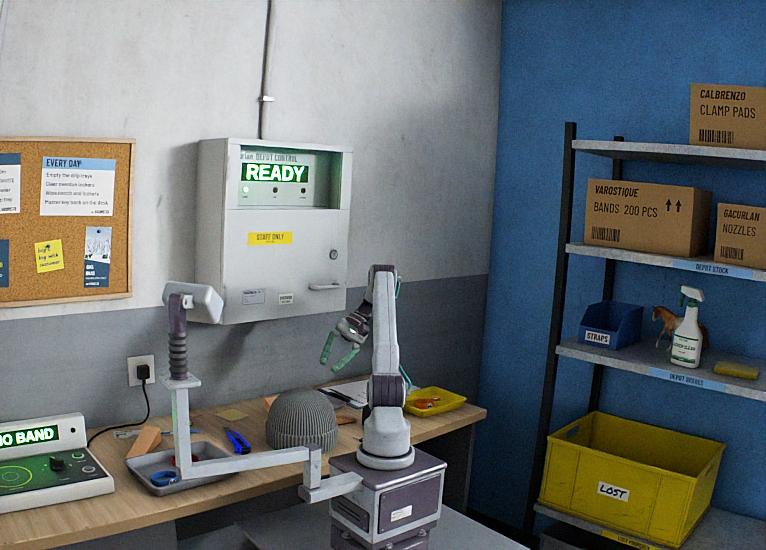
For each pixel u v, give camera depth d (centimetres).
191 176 172.9
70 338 152.0
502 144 269.2
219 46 172.2
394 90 224.2
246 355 194.3
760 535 177.1
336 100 206.2
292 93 193.3
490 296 278.6
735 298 199.5
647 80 218.3
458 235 260.3
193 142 171.7
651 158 203.5
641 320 216.8
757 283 193.1
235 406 189.0
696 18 200.2
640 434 223.2
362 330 164.9
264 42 182.9
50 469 121.8
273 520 140.9
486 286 278.8
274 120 190.2
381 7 214.0
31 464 122.1
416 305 247.5
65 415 134.5
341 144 210.4
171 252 171.6
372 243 226.6
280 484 143.6
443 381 266.2
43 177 139.7
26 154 135.4
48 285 144.4
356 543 126.0
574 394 249.8
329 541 133.7
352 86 210.2
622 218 194.6
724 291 202.5
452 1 239.9
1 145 130.1
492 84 264.4
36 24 132.0
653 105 217.7
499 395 277.4
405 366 247.7
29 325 143.1
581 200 243.6
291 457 112.5
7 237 134.7
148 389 170.8
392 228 232.8
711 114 167.5
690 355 180.1
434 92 239.2
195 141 172.1
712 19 195.6
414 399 205.9
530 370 265.1
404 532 127.8
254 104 184.2
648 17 214.5
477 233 269.3
